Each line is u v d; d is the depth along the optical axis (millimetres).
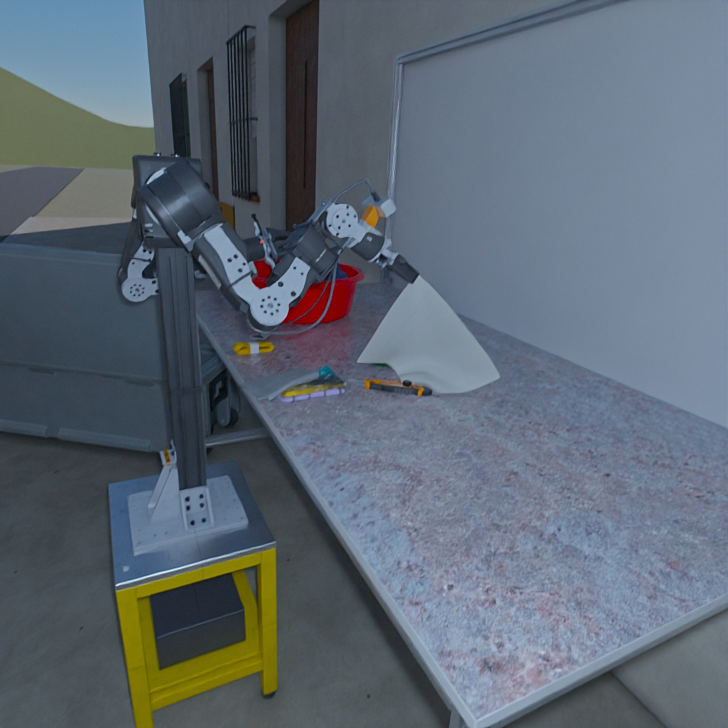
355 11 2301
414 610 547
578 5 1162
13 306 1995
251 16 3723
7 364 2176
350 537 653
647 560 640
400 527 674
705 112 977
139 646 1051
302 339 1388
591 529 691
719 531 702
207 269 832
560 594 580
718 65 949
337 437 891
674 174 1042
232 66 4119
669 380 1101
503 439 917
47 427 2290
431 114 1747
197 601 1232
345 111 2501
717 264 989
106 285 1894
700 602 579
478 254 1611
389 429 929
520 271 1457
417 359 1157
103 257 1878
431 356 1140
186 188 780
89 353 2009
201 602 1230
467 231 1647
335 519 692
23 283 1952
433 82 1717
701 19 966
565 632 531
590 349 1274
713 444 942
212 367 2286
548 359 1341
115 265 1860
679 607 571
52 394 2222
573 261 1290
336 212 876
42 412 2266
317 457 826
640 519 718
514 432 944
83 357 2020
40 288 1947
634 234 1135
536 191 1372
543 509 728
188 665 1185
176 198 781
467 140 1597
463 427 952
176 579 1037
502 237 1507
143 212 889
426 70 1744
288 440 873
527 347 1427
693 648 1175
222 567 1077
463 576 598
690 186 1017
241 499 1250
